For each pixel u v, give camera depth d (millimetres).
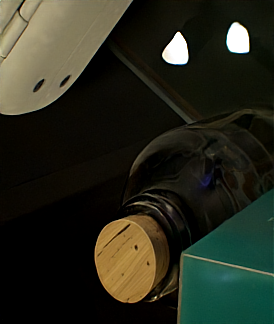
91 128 664
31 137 596
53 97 273
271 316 139
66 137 628
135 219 179
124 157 585
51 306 499
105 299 536
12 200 462
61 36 243
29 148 582
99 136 662
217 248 148
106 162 563
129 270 178
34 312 485
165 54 802
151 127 737
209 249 147
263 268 140
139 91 786
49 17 237
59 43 245
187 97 797
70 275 534
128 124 713
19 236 467
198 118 798
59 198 493
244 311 141
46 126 622
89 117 678
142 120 737
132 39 816
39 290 504
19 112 262
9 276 461
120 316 532
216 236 155
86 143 639
